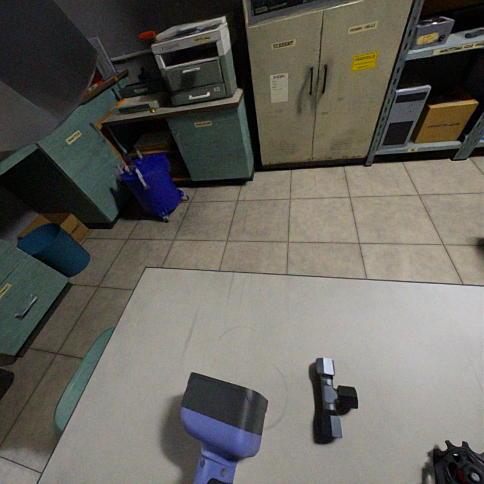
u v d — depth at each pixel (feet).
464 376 0.781
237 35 4.899
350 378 0.840
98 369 1.048
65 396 1.931
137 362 1.033
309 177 5.474
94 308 4.240
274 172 5.890
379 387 0.807
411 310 0.947
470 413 0.721
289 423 0.792
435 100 4.451
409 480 0.659
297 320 1.012
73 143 4.457
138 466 0.798
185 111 4.412
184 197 5.737
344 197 4.810
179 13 4.772
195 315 1.125
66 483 0.807
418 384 0.791
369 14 3.336
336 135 4.835
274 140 5.164
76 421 0.928
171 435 0.836
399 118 4.440
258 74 4.183
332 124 4.668
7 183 4.895
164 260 4.669
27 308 3.639
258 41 3.802
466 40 3.496
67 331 4.034
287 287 1.124
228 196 5.623
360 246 3.966
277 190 5.397
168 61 4.205
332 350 0.910
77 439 0.887
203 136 4.815
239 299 1.134
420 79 4.238
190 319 1.117
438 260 3.530
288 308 1.055
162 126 5.982
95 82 5.153
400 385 0.799
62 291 4.517
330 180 5.251
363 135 4.739
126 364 1.037
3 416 3.317
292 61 3.941
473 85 4.898
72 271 4.779
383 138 4.797
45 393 3.411
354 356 0.882
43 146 3.931
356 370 0.852
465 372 0.787
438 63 4.709
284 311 1.050
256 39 3.785
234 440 0.605
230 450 0.604
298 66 3.983
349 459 0.709
